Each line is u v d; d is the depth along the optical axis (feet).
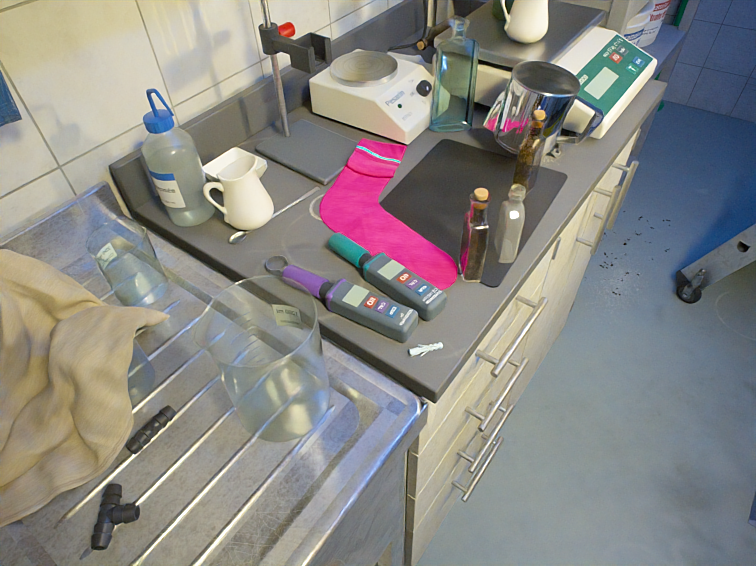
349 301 2.082
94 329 1.749
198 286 2.302
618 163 3.570
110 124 2.538
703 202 7.042
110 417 1.730
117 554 1.578
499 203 2.601
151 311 1.938
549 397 5.130
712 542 4.187
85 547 1.596
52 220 2.391
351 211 2.612
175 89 2.742
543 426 4.924
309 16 3.289
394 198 2.666
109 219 2.624
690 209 6.956
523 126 2.628
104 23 2.322
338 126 3.194
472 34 3.133
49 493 1.695
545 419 4.972
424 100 3.063
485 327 2.093
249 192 2.395
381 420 1.818
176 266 2.396
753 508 4.347
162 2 2.493
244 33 2.945
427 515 3.320
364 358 2.090
